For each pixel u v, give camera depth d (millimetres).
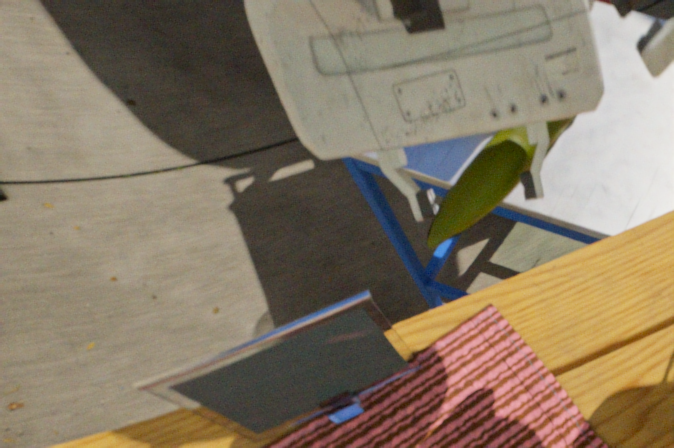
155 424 549
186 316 1480
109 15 1807
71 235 1567
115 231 1574
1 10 1783
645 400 535
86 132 1679
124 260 1543
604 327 567
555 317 573
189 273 1527
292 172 1641
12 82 1716
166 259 1544
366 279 1502
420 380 549
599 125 892
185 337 1458
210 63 1774
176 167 1655
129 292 1509
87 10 1806
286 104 344
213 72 1764
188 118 1708
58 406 1398
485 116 354
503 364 552
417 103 348
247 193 1618
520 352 556
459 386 545
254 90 1746
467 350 559
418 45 336
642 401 535
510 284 590
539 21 334
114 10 1813
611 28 964
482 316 573
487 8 327
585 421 526
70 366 1435
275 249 1548
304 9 321
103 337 1462
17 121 1678
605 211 833
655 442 519
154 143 1675
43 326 1474
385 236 1550
